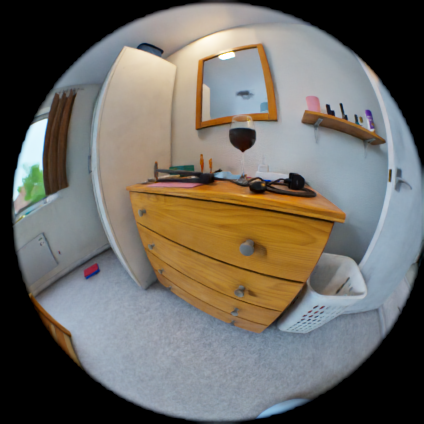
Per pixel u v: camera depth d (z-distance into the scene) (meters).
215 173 0.617
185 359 0.306
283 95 0.375
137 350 0.266
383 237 0.166
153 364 0.213
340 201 0.422
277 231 0.222
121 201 0.567
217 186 0.324
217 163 0.711
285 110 0.413
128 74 0.247
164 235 0.435
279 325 0.471
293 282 0.237
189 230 0.347
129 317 0.481
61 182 0.439
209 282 0.400
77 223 0.737
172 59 0.469
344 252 0.456
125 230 0.613
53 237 0.377
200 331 0.511
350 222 0.406
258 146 0.563
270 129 0.497
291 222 0.202
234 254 0.295
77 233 0.735
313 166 0.456
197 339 0.453
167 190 0.327
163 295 0.751
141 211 0.436
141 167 0.647
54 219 0.408
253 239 0.255
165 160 0.810
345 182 0.377
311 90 0.276
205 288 0.433
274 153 0.537
